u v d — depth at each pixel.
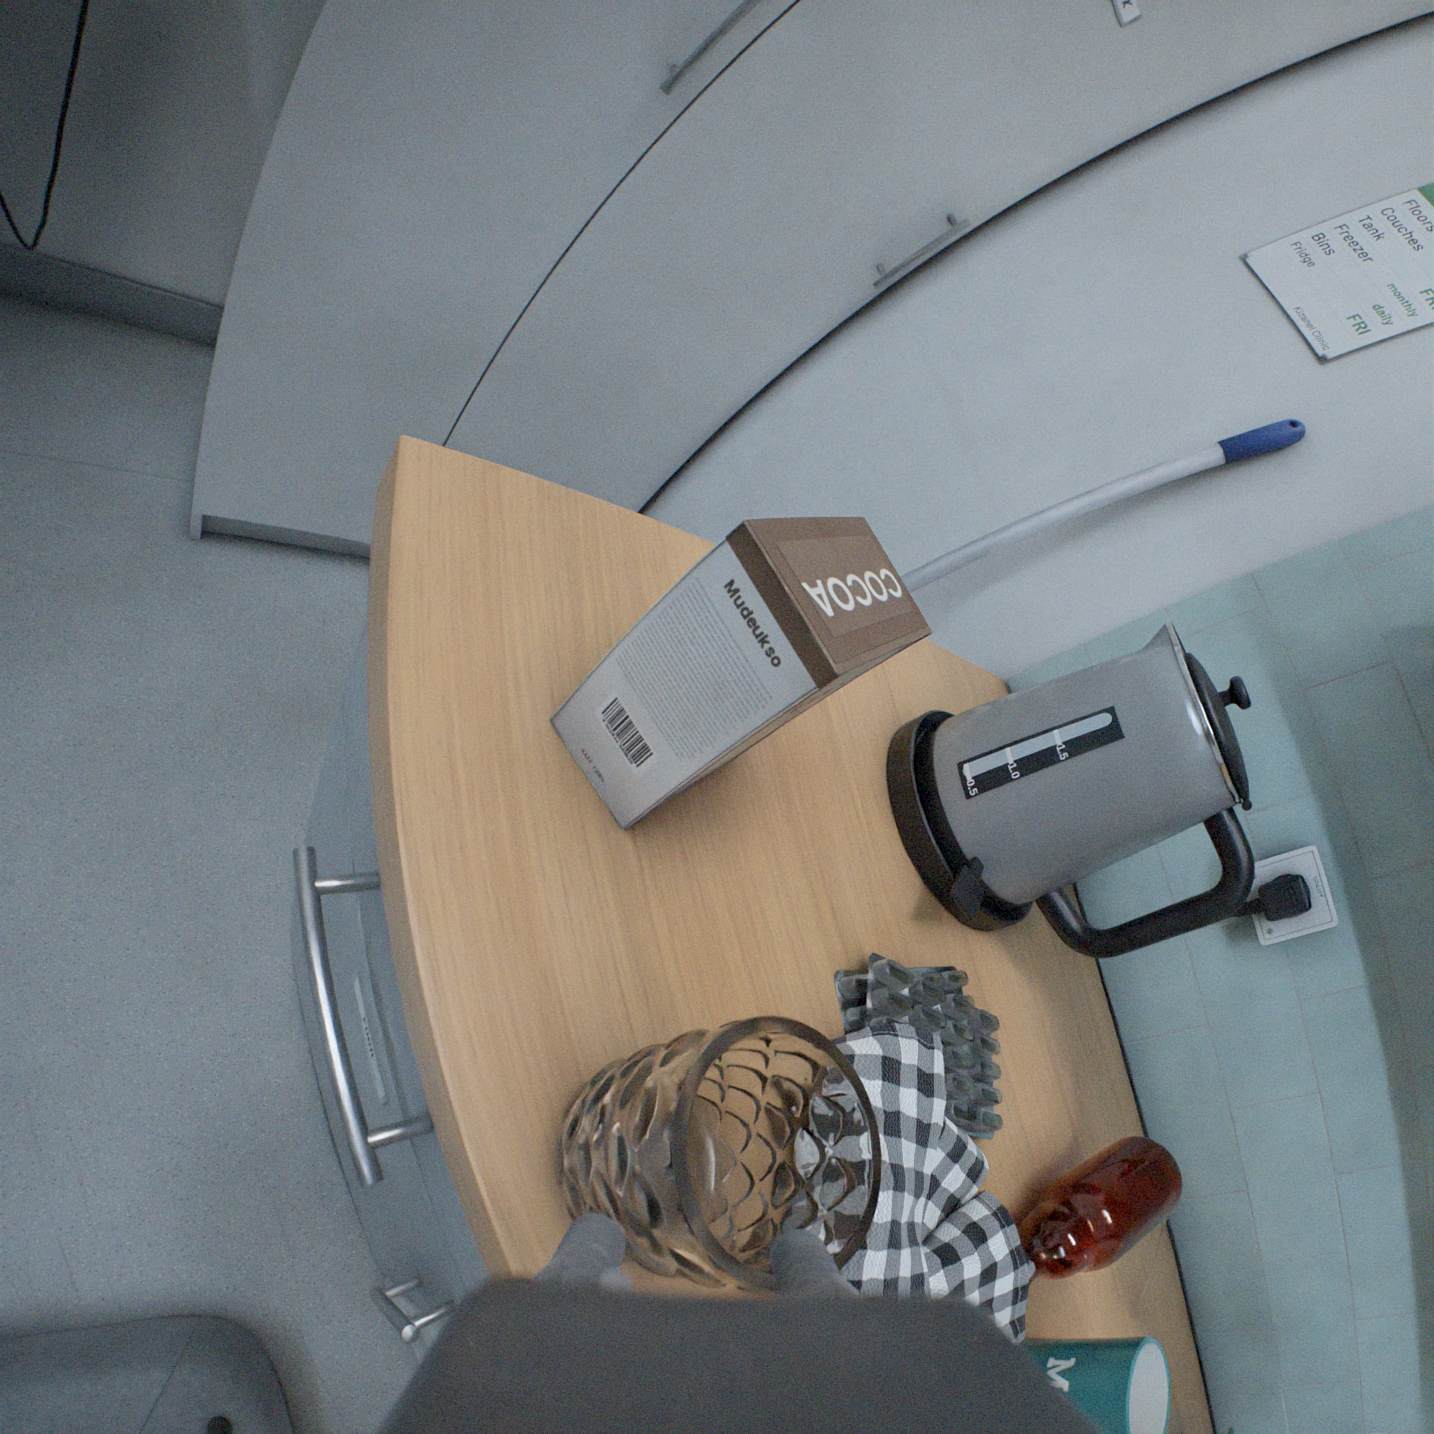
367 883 0.245
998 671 0.723
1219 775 0.373
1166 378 0.559
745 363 0.750
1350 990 0.580
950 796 0.425
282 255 0.274
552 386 0.648
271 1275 0.516
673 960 0.259
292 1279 0.538
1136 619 0.636
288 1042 0.622
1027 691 0.428
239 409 0.396
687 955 0.266
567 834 0.227
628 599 0.275
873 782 0.425
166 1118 0.455
